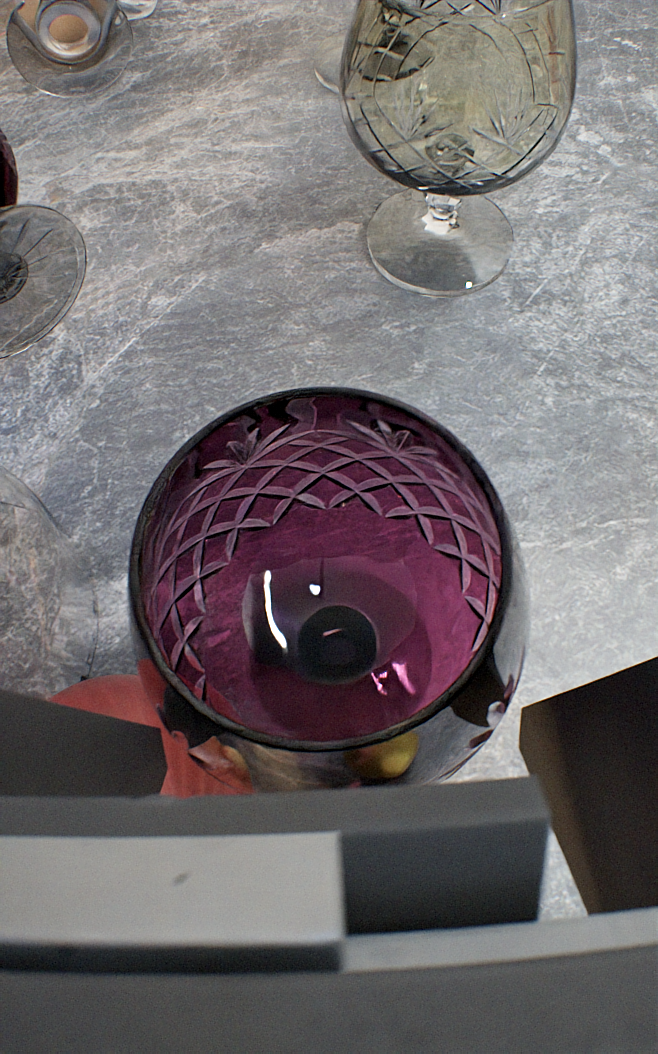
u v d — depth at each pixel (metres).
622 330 0.286
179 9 0.397
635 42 0.360
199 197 0.330
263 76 0.364
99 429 0.283
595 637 0.239
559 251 0.304
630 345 0.283
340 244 0.312
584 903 0.108
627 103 0.340
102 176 0.341
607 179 0.319
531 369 0.281
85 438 0.282
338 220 0.318
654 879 0.082
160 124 0.354
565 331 0.287
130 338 0.300
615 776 0.095
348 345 0.291
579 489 0.260
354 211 0.319
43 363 0.298
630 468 0.262
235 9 0.392
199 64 0.372
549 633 0.241
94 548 0.264
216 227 0.321
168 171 0.339
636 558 0.249
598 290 0.294
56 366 0.297
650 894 0.083
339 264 0.308
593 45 0.360
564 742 0.119
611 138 0.330
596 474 0.262
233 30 0.383
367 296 0.300
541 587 0.247
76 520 0.269
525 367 0.282
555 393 0.276
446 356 0.286
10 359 0.301
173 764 0.169
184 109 0.357
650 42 0.360
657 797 0.081
